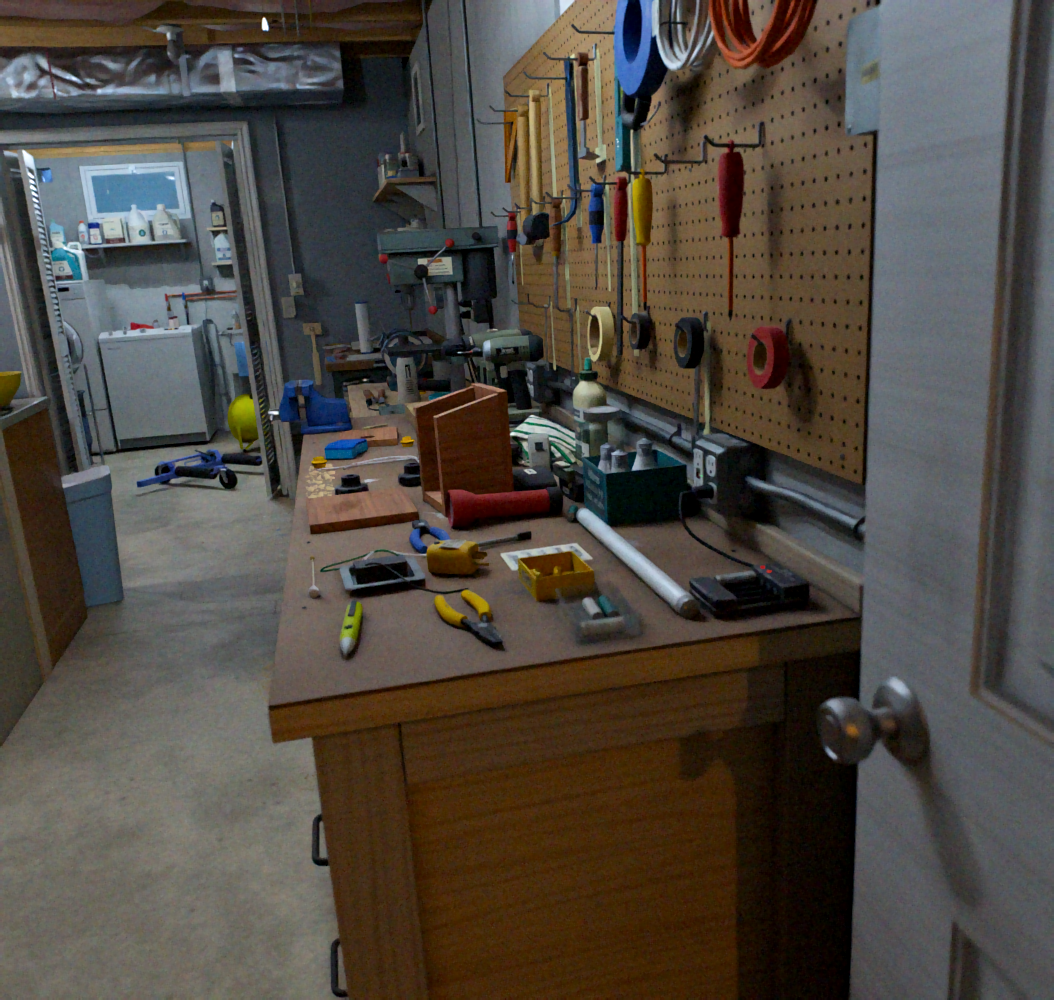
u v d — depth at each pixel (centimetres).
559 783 108.8
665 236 148.1
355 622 106.9
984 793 65.8
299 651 104.0
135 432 747.9
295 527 154.9
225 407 829.5
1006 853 64.1
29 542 324.6
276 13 422.4
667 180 144.5
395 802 100.4
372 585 120.2
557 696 98.2
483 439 154.4
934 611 69.1
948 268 63.0
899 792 76.7
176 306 808.1
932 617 69.5
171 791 248.6
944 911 72.3
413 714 95.1
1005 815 63.8
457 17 325.8
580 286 200.7
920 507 69.3
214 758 264.2
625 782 110.7
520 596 116.4
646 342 157.9
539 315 243.3
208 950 188.7
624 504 143.8
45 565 338.5
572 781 109.1
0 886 212.9
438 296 451.0
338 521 150.9
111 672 327.2
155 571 437.8
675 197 142.1
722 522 139.0
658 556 128.4
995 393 60.4
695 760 112.1
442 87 379.7
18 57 435.4
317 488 181.9
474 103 313.1
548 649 100.1
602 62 168.8
